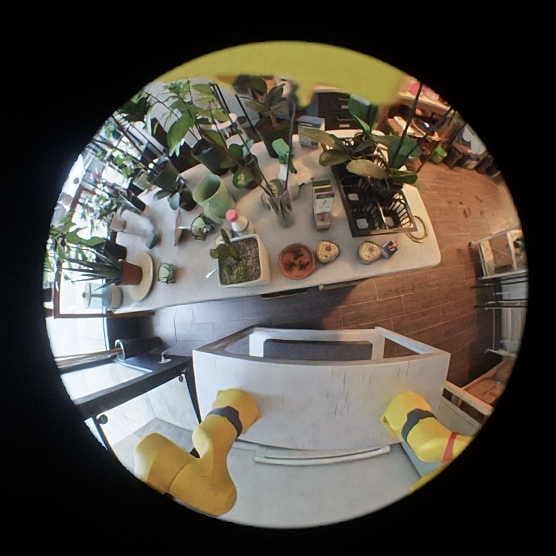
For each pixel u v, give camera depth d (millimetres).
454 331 995
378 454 779
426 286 1095
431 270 1097
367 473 637
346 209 460
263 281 452
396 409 367
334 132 569
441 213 1109
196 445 252
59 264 473
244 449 1093
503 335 791
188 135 1441
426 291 1091
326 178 549
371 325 1149
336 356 933
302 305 1249
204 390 511
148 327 1487
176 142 363
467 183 1048
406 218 481
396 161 352
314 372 462
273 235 556
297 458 946
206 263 588
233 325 1319
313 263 506
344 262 510
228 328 1324
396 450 753
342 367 450
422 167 1174
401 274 1145
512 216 842
